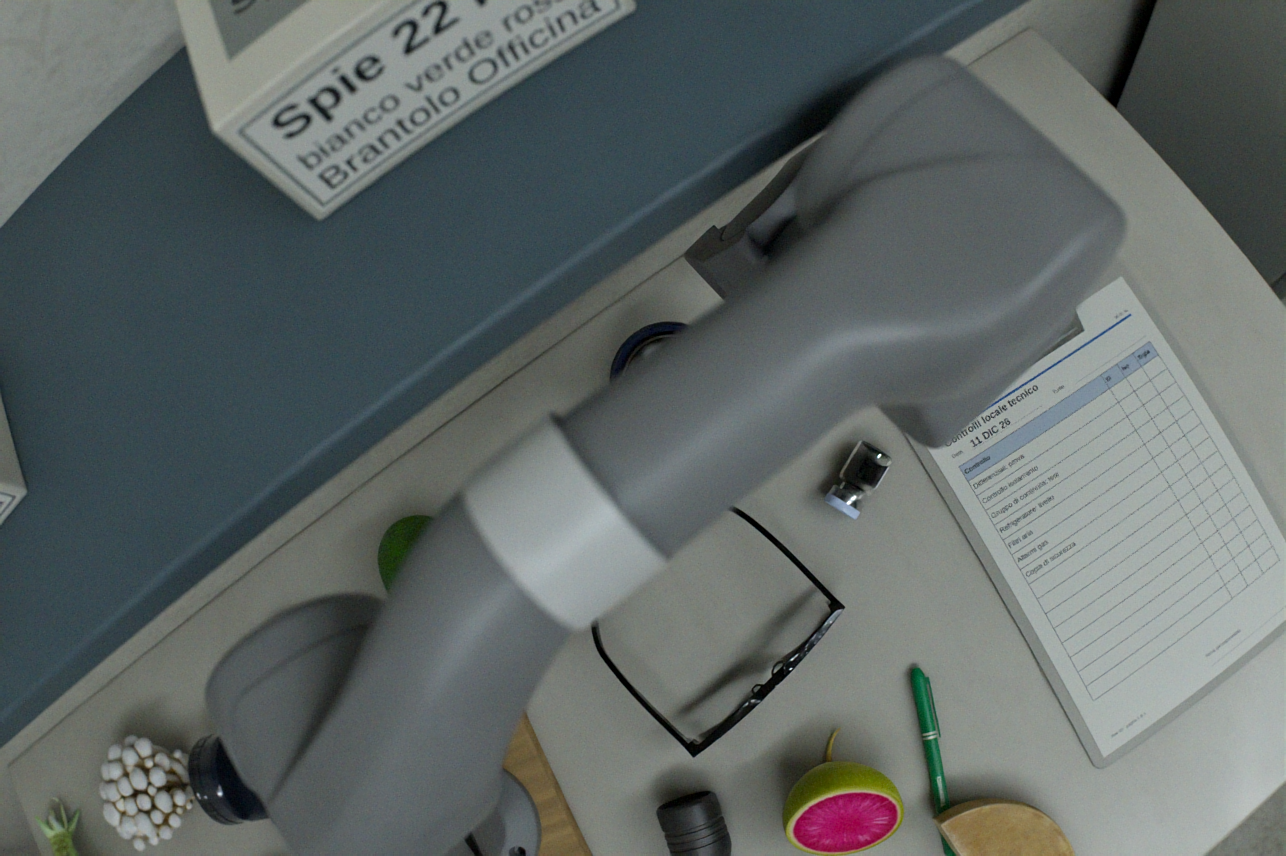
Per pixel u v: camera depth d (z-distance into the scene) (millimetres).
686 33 259
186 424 261
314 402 252
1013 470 624
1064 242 188
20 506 271
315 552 725
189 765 617
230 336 266
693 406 192
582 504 181
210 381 263
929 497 636
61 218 304
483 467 196
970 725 588
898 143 205
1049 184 193
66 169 311
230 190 282
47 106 290
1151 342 624
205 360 266
